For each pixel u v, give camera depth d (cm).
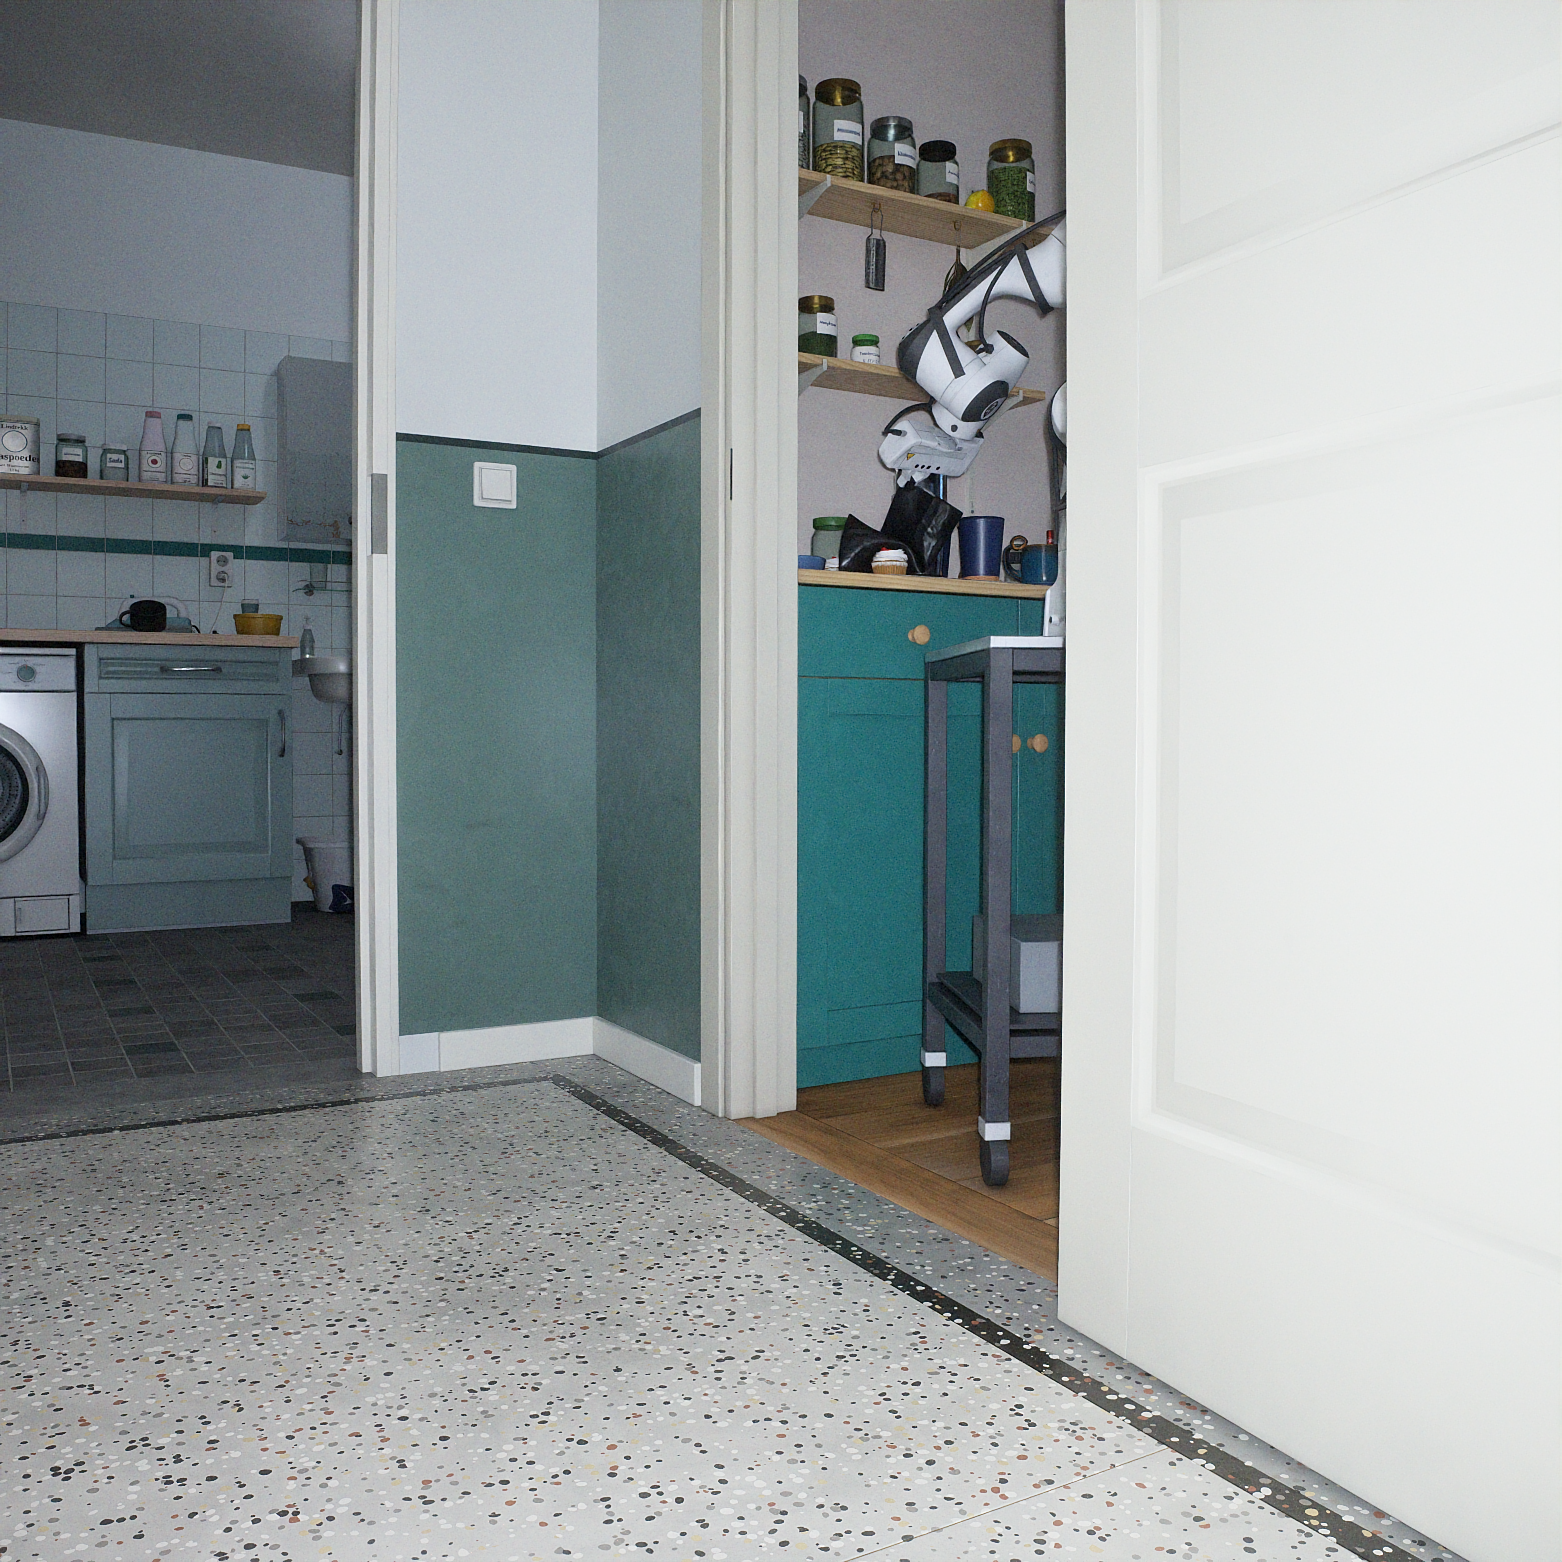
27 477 434.7
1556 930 94.6
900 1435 122.1
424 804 251.5
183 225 473.9
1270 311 116.8
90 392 461.2
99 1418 123.0
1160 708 131.7
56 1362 133.9
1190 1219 126.9
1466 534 100.7
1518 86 95.8
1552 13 93.0
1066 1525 107.6
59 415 456.7
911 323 300.9
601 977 267.2
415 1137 212.2
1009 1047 188.9
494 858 258.3
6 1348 136.6
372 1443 119.9
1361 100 108.0
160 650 419.4
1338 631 111.5
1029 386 317.4
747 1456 118.5
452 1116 224.0
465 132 251.3
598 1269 160.5
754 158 219.9
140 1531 105.3
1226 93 121.1
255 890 441.4
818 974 239.4
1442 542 102.5
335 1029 288.1
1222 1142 124.4
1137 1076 133.7
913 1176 194.6
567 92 260.7
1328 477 112.5
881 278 278.7
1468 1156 101.0
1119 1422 124.1
